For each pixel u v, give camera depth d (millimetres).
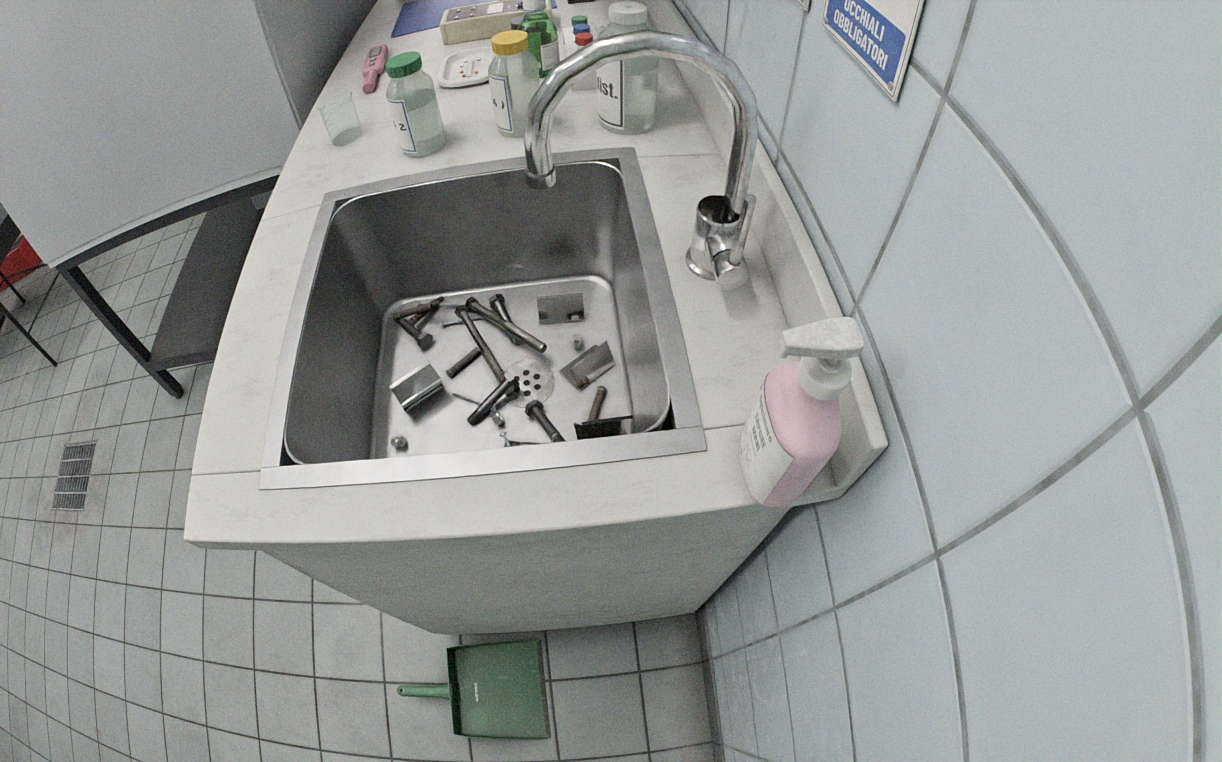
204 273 1533
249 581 1274
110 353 1698
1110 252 143
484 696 1150
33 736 855
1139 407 136
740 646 858
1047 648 185
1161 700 94
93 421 1540
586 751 1084
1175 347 112
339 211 635
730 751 930
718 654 1034
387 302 788
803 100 424
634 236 590
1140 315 131
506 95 619
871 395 393
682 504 442
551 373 733
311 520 440
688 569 731
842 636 462
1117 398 150
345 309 657
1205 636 80
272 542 431
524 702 1144
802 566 574
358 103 768
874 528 405
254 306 562
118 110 647
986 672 237
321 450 554
